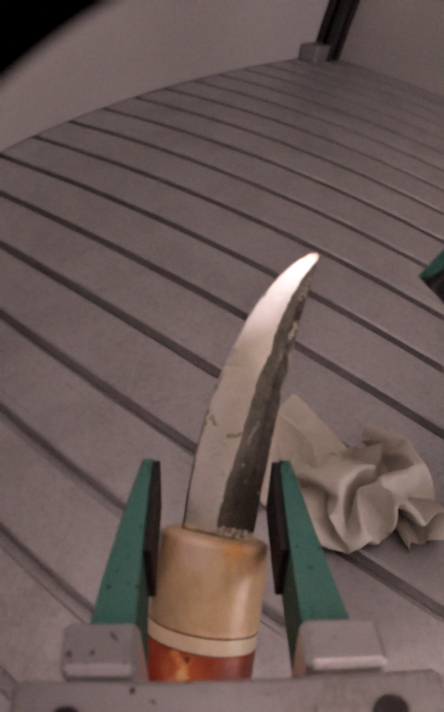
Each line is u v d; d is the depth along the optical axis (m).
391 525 0.316
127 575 0.112
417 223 0.506
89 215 0.377
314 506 0.303
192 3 0.442
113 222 0.381
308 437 0.340
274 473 0.149
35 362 0.299
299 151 0.522
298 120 0.568
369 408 0.370
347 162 0.536
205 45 0.534
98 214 0.381
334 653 0.112
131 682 0.088
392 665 0.297
